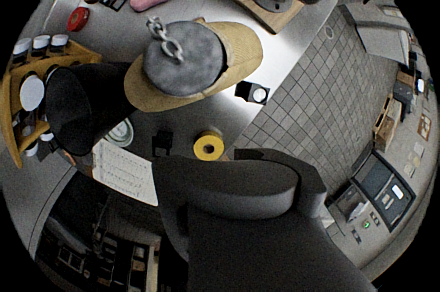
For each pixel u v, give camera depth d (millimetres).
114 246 2447
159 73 58
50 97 69
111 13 154
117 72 127
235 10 200
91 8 123
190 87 63
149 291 1546
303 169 59
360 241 1212
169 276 1313
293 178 51
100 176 356
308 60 1037
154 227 2197
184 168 69
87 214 787
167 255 1757
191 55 56
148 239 2580
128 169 351
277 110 1273
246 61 110
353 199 2059
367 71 1071
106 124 113
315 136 1499
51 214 290
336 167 1958
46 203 221
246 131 1349
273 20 200
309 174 53
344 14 668
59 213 399
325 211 1334
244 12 202
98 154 315
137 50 217
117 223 2151
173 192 62
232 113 311
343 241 1644
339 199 2220
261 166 69
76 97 124
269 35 230
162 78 59
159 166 73
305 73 1103
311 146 1571
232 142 349
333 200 2553
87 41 170
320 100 1260
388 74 1052
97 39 178
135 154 331
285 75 277
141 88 113
